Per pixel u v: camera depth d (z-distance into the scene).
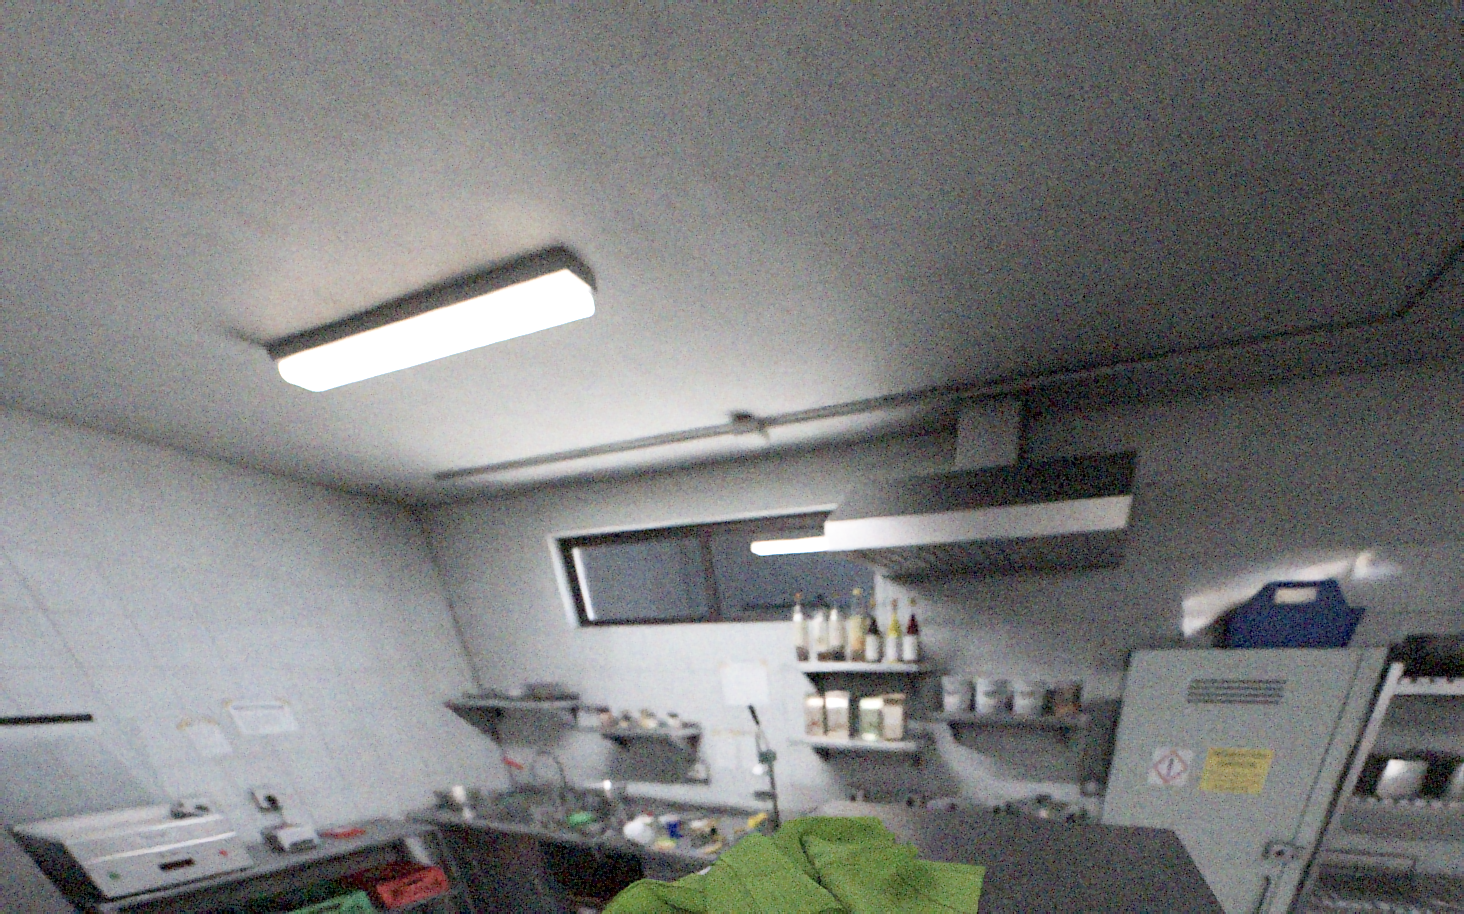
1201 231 1.068
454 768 3.279
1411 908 1.733
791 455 2.166
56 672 1.972
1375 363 1.517
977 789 2.517
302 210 1.032
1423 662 1.568
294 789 2.620
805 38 0.746
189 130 0.879
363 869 2.876
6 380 1.652
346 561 2.679
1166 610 1.962
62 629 1.970
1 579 1.848
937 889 0.411
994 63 0.775
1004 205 1.011
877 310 1.307
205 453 2.207
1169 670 1.659
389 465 2.325
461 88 0.813
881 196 0.994
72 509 1.956
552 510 2.640
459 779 3.314
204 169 0.948
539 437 2.035
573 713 3.158
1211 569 1.866
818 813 0.638
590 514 2.580
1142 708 1.731
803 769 2.797
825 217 1.040
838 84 0.805
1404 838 2.020
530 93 0.820
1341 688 1.534
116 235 1.094
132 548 2.088
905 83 0.803
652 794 3.244
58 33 0.746
